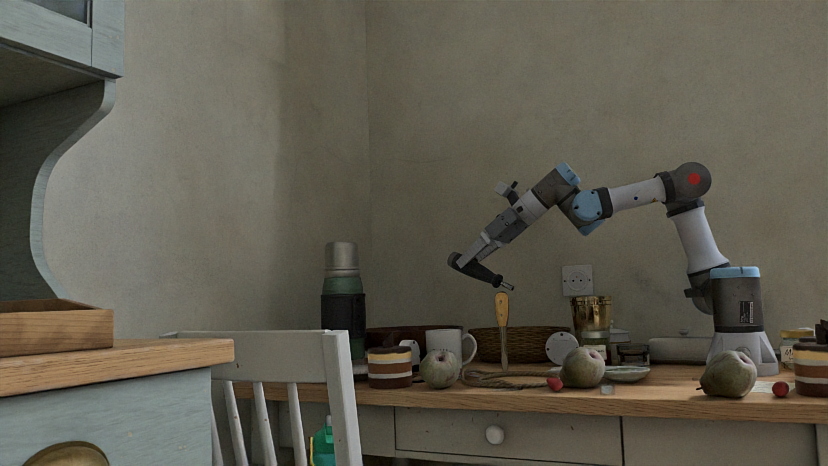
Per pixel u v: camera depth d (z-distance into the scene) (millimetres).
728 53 1699
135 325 1288
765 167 1642
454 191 2017
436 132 2059
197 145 1475
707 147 1705
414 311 2048
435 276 2025
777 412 952
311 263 1829
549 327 1757
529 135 1923
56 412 621
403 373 1271
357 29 2157
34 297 944
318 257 1861
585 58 1866
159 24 1402
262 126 1684
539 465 1155
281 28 1788
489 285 1945
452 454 1230
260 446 1404
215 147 1526
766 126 1647
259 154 1665
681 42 1753
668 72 1762
